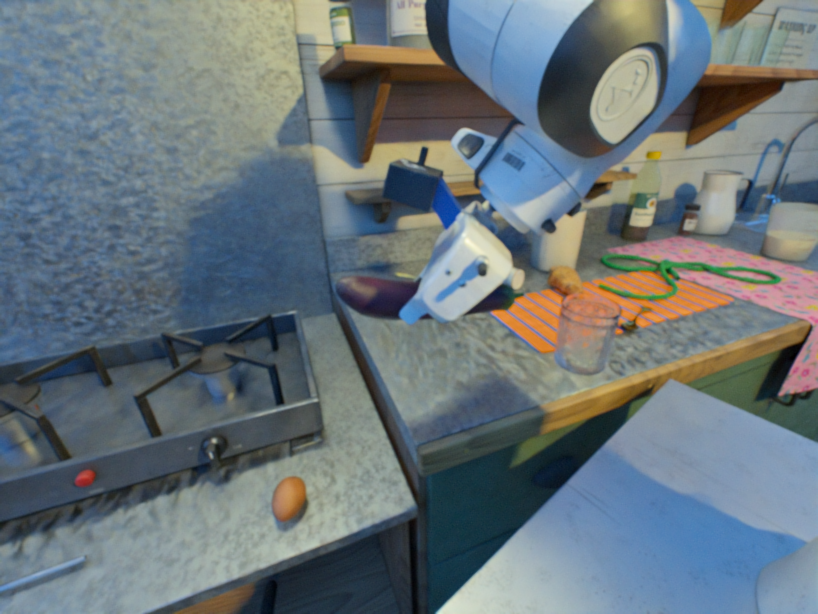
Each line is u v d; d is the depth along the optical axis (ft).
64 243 2.409
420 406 1.669
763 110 4.384
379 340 2.177
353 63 1.915
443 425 1.563
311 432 1.918
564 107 0.721
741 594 0.980
